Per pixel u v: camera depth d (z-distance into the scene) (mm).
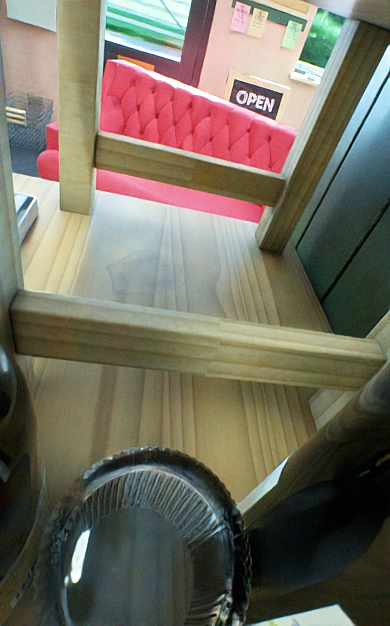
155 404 270
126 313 195
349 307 376
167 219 483
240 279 422
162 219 480
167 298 364
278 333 215
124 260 392
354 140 416
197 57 2576
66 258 369
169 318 201
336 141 388
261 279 433
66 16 303
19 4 2247
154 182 1659
